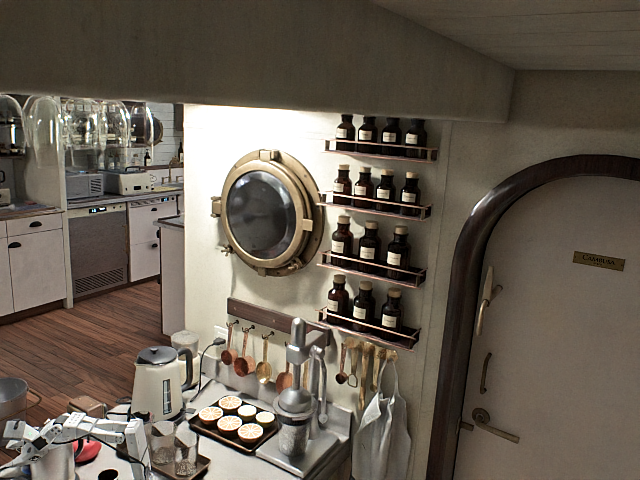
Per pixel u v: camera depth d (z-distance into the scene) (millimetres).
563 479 1372
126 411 1653
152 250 5268
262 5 411
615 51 807
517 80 1168
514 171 1206
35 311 4334
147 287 5146
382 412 1466
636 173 1056
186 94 361
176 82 351
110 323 4269
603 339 1260
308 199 1507
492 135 1218
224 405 1652
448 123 1264
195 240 1817
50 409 3046
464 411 1491
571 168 1119
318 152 1483
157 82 338
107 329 4152
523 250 1325
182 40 350
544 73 1136
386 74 619
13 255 4027
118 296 4864
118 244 4905
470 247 1270
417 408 1451
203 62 369
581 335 1286
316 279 1565
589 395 1300
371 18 564
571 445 1346
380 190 1327
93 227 4644
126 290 5031
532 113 1163
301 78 473
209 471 1404
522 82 1163
